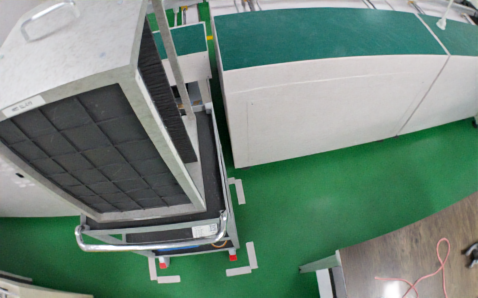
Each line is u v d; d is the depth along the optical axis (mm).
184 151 724
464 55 971
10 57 306
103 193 581
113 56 264
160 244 625
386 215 1477
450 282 572
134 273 1366
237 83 961
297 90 1053
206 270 1384
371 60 950
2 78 279
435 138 1734
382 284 626
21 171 389
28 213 1365
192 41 1030
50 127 340
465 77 1142
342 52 938
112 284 1319
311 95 1097
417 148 1702
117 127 379
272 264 1389
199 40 1030
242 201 1591
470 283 541
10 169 844
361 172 1642
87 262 1382
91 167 467
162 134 380
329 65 950
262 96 1050
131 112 357
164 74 474
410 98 1249
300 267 1316
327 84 1048
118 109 345
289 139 1394
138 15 304
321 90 1077
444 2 1298
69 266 1355
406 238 691
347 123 1360
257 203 1581
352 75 1018
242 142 1334
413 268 634
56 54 283
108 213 713
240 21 1046
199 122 893
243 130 1241
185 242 628
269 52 941
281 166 1696
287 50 944
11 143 343
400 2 1389
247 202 1587
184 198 685
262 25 1027
